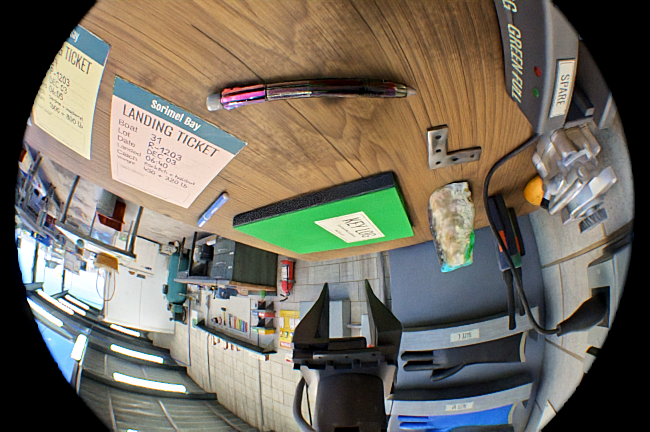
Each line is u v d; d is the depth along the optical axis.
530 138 0.138
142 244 3.559
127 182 0.207
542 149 0.132
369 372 0.127
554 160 0.115
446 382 0.356
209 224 0.354
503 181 0.221
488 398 0.221
